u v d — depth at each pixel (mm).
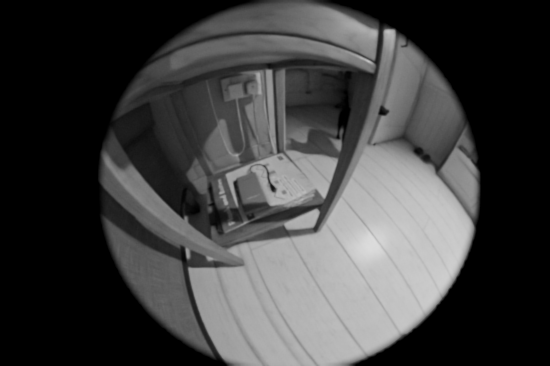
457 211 454
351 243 439
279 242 450
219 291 308
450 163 545
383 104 661
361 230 473
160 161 279
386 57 72
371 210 535
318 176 681
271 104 464
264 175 413
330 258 406
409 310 194
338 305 287
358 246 428
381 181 665
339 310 273
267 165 446
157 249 168
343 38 55
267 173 419
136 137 148
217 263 379
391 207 540
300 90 1437
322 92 1596
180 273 207
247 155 592
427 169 792
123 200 56
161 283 126
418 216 488
